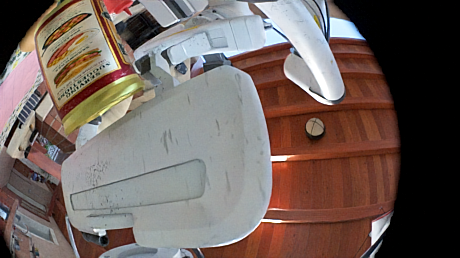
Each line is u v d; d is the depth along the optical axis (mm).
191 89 69
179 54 132
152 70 95
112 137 91
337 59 1483
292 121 1649
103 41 56
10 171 2817
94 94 63
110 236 2369
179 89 73
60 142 979
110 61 61
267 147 51
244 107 55
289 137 1588
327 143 1259
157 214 68
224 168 58
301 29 151
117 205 88
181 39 161
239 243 1354
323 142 1295
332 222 910
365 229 620
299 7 116
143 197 79
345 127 1159
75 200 119
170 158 71
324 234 909
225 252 1378
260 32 112
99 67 59
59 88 55
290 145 1539
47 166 1122
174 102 72
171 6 308
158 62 98
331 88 252
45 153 3410
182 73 1770
